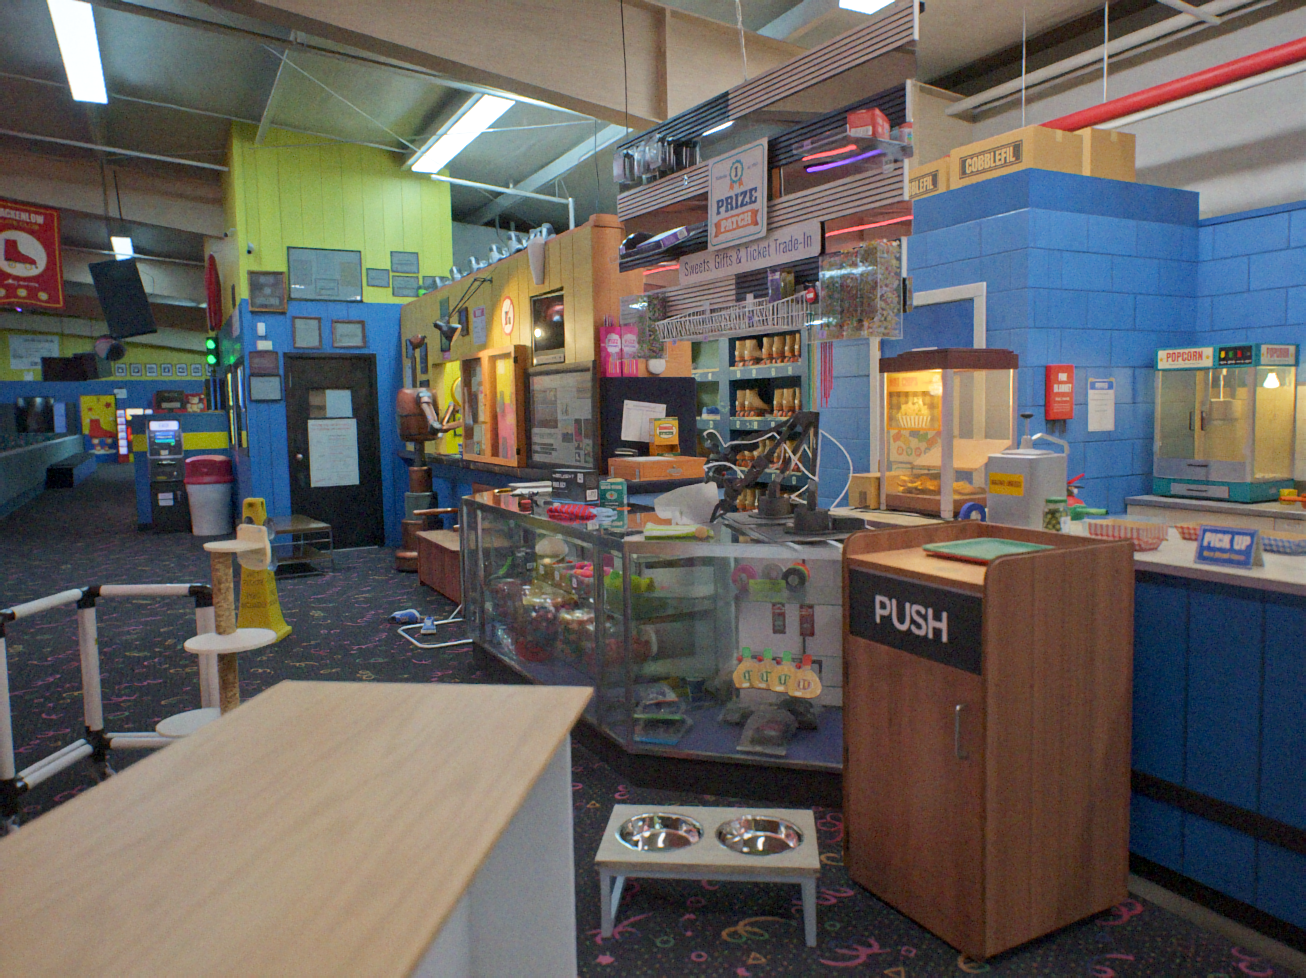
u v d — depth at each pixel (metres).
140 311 10.158
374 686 1.939
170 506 11.555
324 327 9.649
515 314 6.836
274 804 1.365
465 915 1.931
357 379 9.916
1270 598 2.415
